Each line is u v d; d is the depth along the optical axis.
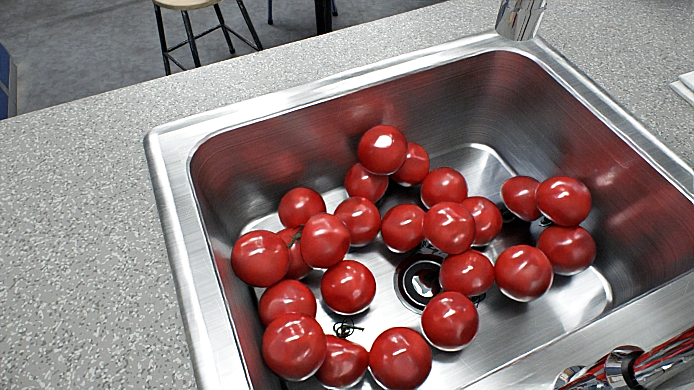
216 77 0.563
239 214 0.607
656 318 0.367
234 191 0.577
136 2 2.351
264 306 0.488
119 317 0.375
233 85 0.553
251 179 0.579
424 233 0.533
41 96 1.911
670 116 0.512
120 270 0.401
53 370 0.350
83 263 0.406
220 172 0.541
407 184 0.623
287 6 2.313
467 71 0.602
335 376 0.453
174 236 0.418
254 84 0.554
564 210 0.529
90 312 0.378
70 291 0.390
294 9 2.295
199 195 0.474
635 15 0.635
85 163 0.479
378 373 0.454
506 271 0.515
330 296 0.511
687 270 0.430
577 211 0.527
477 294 0.518
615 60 0.575
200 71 0.570
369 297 0.516
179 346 0.360
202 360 0.349
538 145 0.616
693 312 0.370
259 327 0.520
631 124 0.501
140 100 0.538
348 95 0.545
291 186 0.621
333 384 0.458
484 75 0.621
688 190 0.446
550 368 0.344
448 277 0.524
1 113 1.687
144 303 0.382
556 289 0.567
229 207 0.582
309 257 0.503
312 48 0.597
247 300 0.512
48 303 0.383
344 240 0.511
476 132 0.702
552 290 0.566
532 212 0.583
